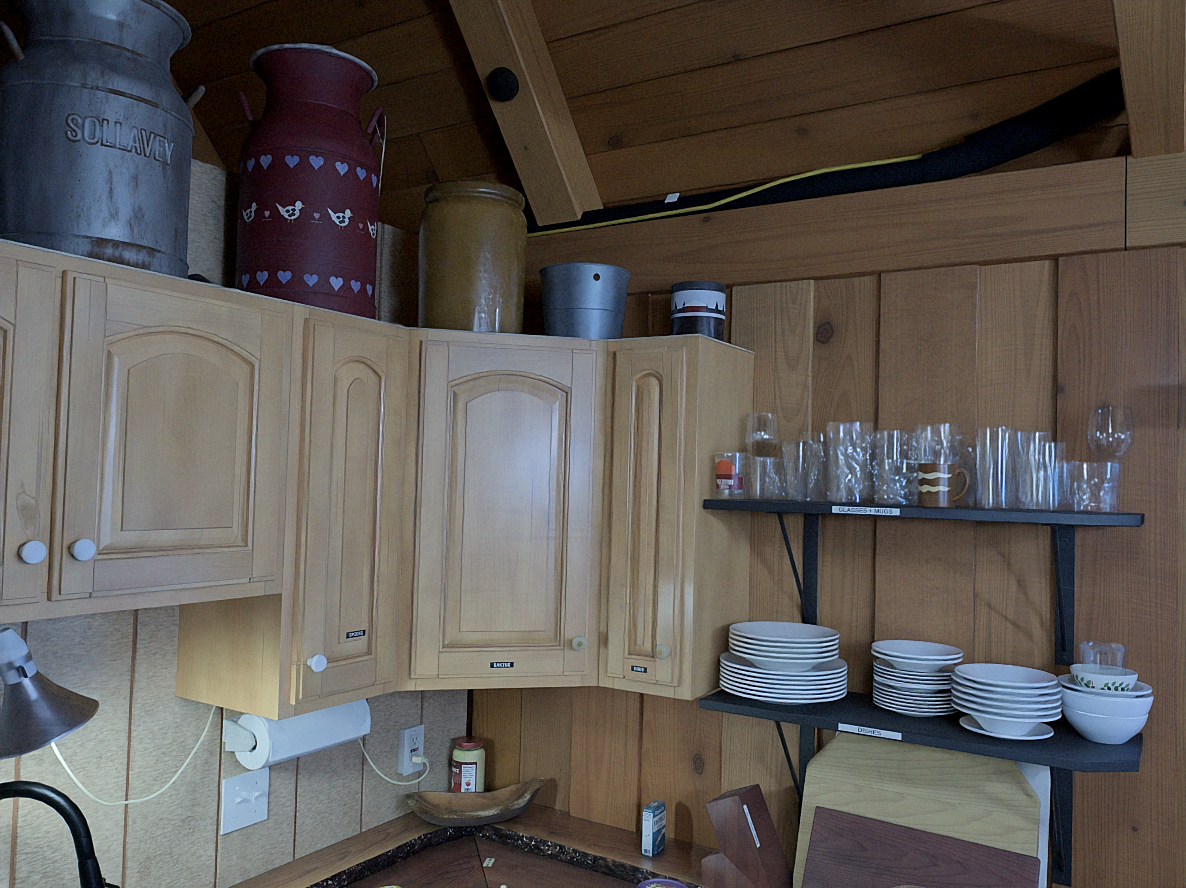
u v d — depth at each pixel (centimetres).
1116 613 181.3
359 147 186.9
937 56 198.5
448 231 207.7
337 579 180.0
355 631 183.2
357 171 186.2
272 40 269.1
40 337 132.4
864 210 207.4
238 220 186.5
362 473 184.9
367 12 250.0
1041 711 166.4
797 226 215.4
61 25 145.0
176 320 150.3
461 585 197.8
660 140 238.1
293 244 179.5
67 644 168.1
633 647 200.2
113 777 175.5
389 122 270.4
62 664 167.4
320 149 180.9
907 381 203.9
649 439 200.1
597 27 225.9
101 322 139.9
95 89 142.3
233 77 284.1
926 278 202.8
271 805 206.2
